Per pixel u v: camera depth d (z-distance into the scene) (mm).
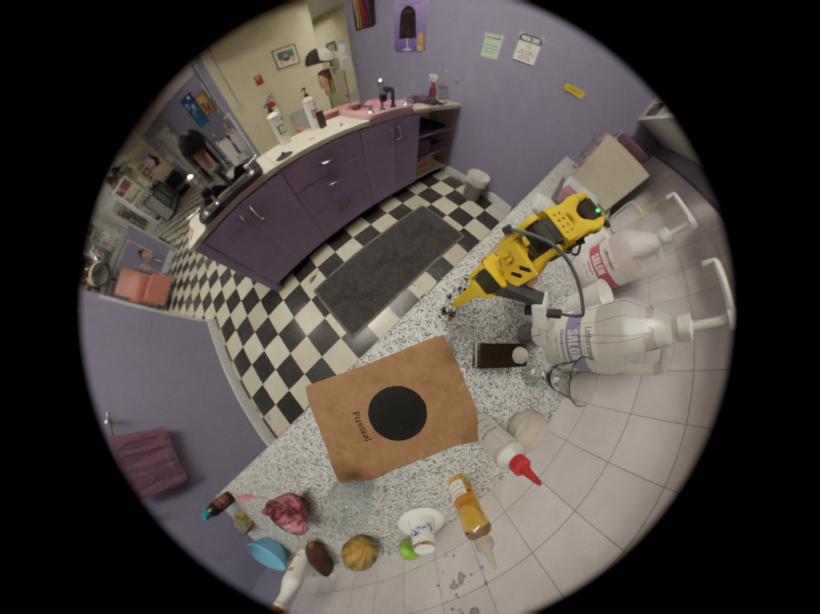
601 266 281
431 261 1365
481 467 259
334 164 816
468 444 275
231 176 1540
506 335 333
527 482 197
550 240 123
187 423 414
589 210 127
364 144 825
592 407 205
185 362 641
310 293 1284
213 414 636
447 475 256
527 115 637
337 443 269
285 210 819
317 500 224
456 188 1635
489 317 343
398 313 1257
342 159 823
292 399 1065
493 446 186
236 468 504
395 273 1330
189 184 2036
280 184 666
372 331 1220
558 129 565
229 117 777
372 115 657
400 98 1111
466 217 1516
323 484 239
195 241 447
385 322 1238
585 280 345
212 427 564
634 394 132
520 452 157
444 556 133
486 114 840
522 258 154
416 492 244
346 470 227
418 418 289
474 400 299
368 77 964
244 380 1070
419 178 1611
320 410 286
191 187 2135
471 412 284
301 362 1143
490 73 495
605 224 422
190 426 422
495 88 591
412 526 193
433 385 306
